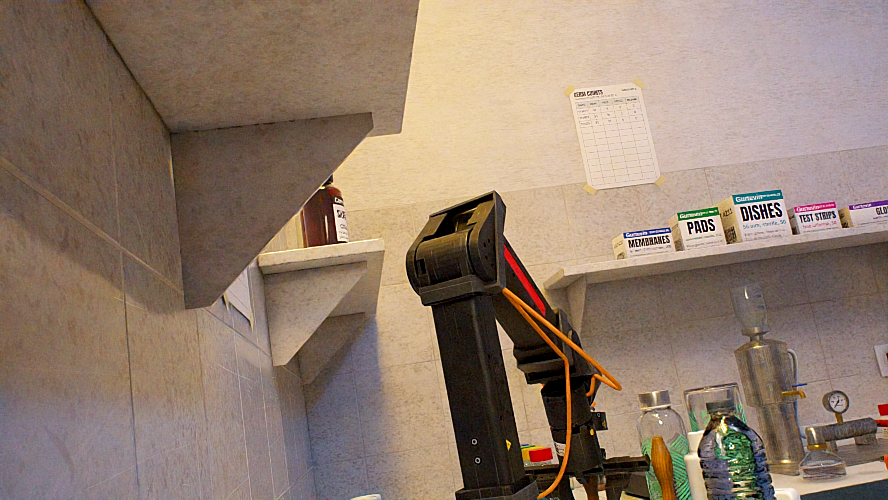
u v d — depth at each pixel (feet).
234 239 2.025
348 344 6.211
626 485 3.101
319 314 4.029
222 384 2.405
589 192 6.720
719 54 7.181
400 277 6.380
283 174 2.079
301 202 2.067
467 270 2.439
